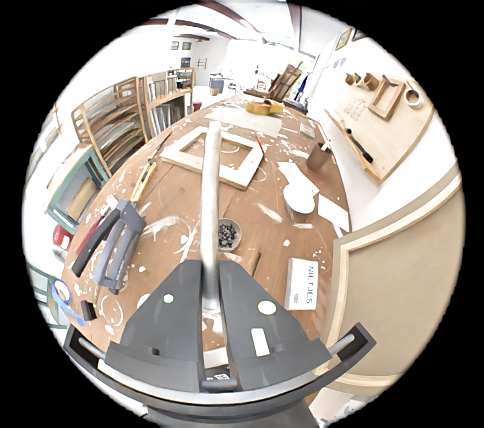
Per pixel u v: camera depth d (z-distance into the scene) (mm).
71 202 666
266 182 407
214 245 93
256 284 78
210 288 91
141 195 301
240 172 380
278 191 399
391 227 183
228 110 661
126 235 224
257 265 287
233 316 54
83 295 138
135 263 230
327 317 238
